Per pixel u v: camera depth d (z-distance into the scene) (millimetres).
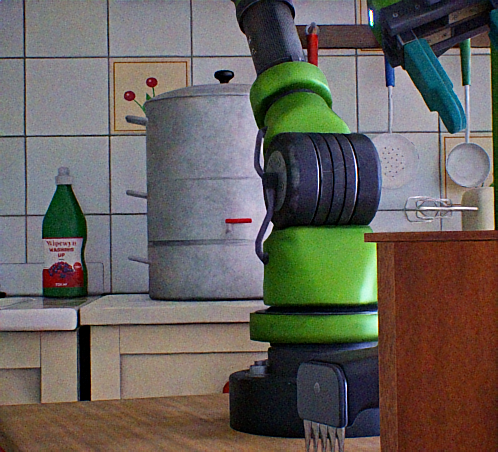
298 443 977
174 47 2259
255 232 1843
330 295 1036
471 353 408
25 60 2244
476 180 2235
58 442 1002
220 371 1699
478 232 408
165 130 1873
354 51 2277
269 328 1043
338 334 1022
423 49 884
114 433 1049
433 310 413
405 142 2228
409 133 2279
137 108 2251
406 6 895
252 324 1070
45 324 1656
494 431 405
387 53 924
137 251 2241
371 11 917
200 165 1840
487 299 407
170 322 1679
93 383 1681
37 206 2235
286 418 1008
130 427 1084
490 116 2286
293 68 1137
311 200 1047
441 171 2278
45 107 2242
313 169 1045
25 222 2236
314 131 1106
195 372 1697
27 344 1679
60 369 1680
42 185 2237
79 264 2102
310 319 1024
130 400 1288
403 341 416
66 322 1658
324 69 2273
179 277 1853
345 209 1062
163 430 1062
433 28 910
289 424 1007
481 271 408
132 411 1196
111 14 2255
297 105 1112
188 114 1850
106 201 2242
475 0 897
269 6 1204
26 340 1679
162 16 2260
